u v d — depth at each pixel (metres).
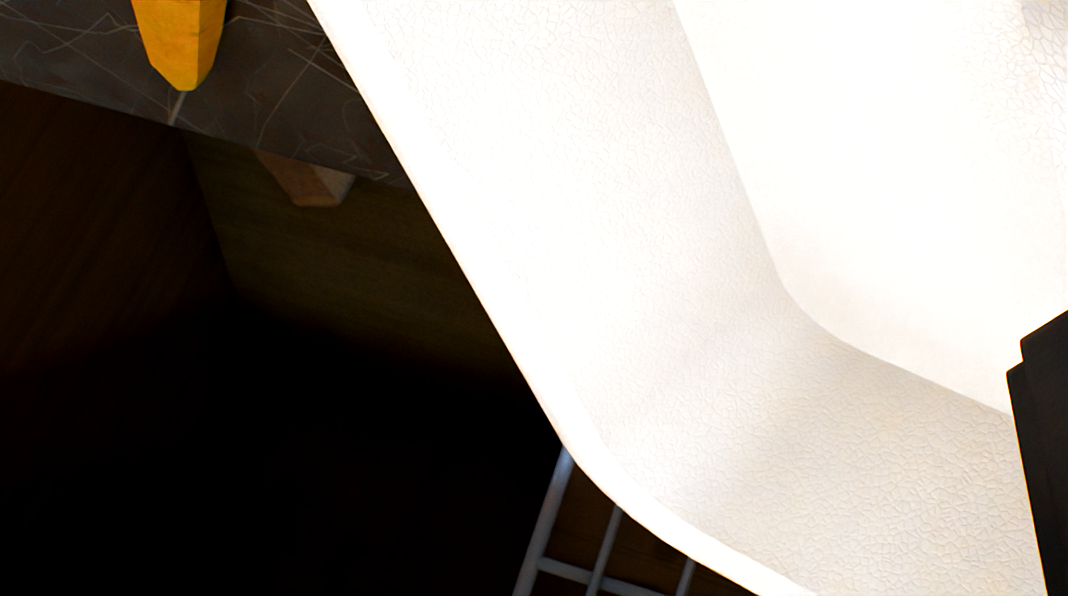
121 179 0.880
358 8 0.298
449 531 1.040
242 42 0.466
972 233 0.327
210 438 1.070
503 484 1.054
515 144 0.329
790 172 0.352
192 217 0.966
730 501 0.389
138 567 1.022
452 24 0.307
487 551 1.032
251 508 1.054
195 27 0.433
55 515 0.910
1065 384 0.121
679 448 0.392
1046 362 0.125
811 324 0.389
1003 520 0.359
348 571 1.030
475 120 0.321
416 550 1.034
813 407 0.387
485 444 1.068
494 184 0.332
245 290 1.038
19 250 0.808
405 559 1.032
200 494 1.060
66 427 0.896
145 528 1.017
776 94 0.334
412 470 1.061
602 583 0.745
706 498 0.391
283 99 0.480
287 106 0.482
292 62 0.465
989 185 0.312
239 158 0.928
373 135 0.479
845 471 0.378
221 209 0.975
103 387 0.922
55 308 0.853
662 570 0.757
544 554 0.764
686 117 0.346
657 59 0.334
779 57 0.324
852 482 0.377
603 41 0.325
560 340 0.363
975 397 0.369
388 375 1.060
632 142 0.343
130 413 0.959
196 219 0.971
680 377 0.387
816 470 0.382
